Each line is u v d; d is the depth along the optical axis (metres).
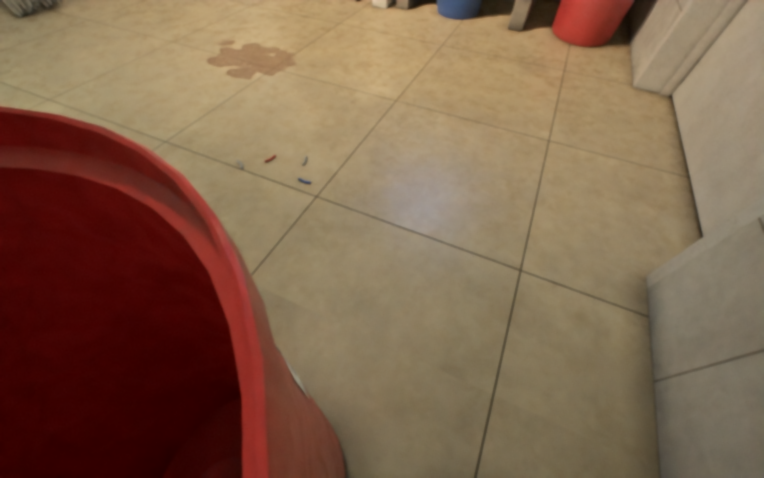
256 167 0.720
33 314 0.190
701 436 0.358
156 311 0.224
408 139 0.800
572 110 0.904
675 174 0.743
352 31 1.209
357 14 1.319
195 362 0.308
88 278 0.184
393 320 0.505
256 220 0.625
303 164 0.725
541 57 1.112
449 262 0.576
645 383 0.457
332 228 0.617
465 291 0.541
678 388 0.412
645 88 0.983
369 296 0.530
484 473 0.388
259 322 0.070
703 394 0.375
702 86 0.813
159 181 0.110
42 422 0.234
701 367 0.391
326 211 0.644
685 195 0.700
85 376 0.244
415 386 0.447
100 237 0.156
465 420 0.422
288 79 0.971
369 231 0.615
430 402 0.435
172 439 0.374
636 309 0.528
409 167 0.734
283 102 0.890
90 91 0.899
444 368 0.463
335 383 0.446
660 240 0.620
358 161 0.742
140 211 0.123
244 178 0.697
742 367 0.342
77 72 0.964
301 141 0.783
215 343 0.279
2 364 0.197
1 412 0.209
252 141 0.778
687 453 0.367
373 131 0.817
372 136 0.804
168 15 1.259
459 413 0.427
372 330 0.495
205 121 0.825
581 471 0.392
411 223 0.630
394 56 1.087
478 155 0.768
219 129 0.805
